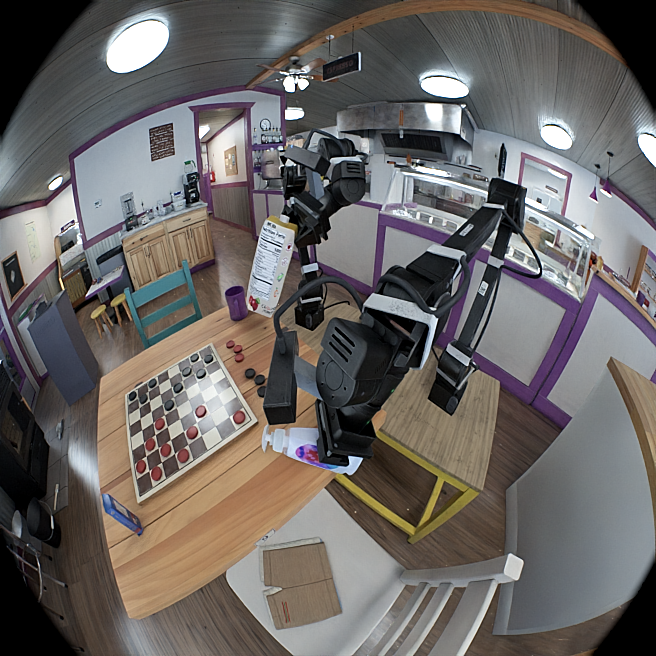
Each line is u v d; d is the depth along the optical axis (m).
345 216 2.373
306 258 0.834
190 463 0.401
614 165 0.871
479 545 0.760
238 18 0.840
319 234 0.422
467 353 0.513
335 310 1.031
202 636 0.421
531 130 1.990
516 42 0.620
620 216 1.356
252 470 0.423
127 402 0.487
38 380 1.078
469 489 0.463
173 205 2.813
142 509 0.303
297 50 1.704
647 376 0.419
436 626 0.511
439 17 0.829
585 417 0.487
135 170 2.096
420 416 0.620
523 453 1.092
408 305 0.219
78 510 0.572
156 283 0.893
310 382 0.259
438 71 1.778
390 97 3.059
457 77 1.740
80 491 0.672
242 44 1.317
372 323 0.244
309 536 0.547
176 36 0.694
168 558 0.250
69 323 1.078
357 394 0.211
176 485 0.367
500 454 1.124
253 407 0.543
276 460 0.445
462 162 3.574
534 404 1.337
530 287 1.160
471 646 0.375
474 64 1.313
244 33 1.118
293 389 0.228
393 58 1.787
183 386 0.559
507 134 2.658
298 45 1.654
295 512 0.385
